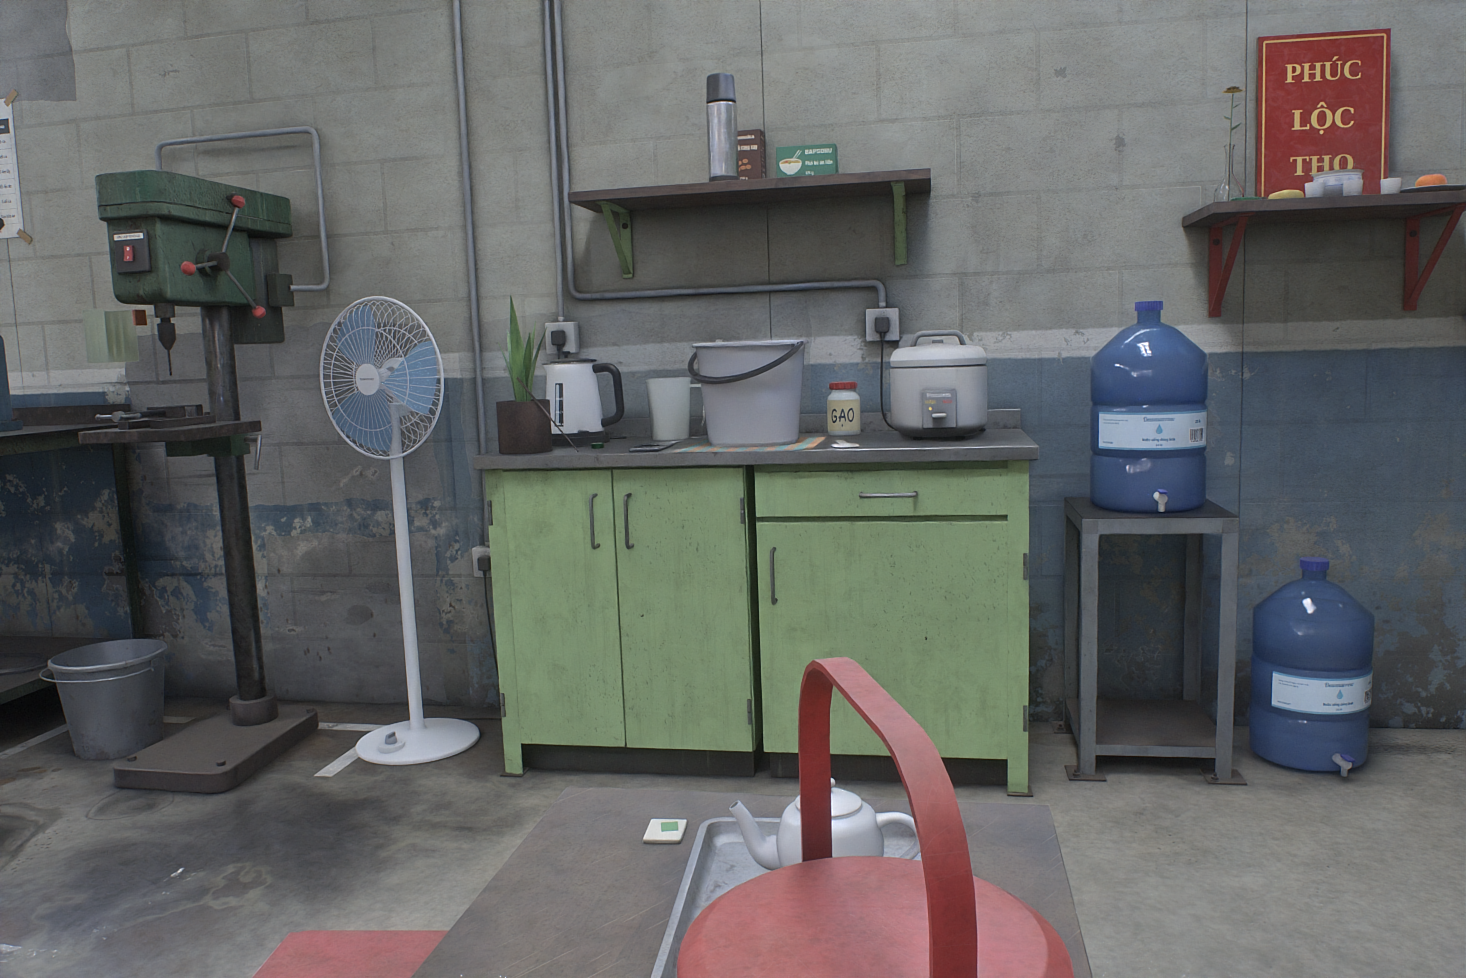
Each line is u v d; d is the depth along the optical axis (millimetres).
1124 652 2822
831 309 2844
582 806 1353
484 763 2740
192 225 2634
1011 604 2374
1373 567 2680
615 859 1207
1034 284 2741
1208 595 2764
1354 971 1689
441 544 3140
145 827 2408
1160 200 2659
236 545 2879
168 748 2760
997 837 1224
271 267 2959
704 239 2880
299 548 3228
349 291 3088
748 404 2469
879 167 2772
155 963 1844
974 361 2486
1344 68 2490
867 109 2758
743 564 2476
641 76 2853
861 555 2423
